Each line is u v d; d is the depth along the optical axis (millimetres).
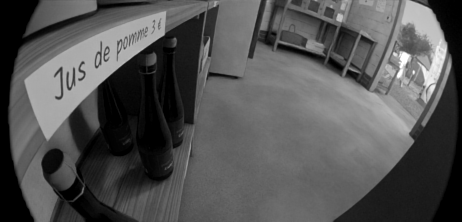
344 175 829
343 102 1628
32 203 162
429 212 198
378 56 2045
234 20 1208
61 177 83
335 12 2195
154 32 114
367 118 1470
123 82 538
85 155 424
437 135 243
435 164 233
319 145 1001
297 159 877
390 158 1018
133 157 477
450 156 178
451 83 187
